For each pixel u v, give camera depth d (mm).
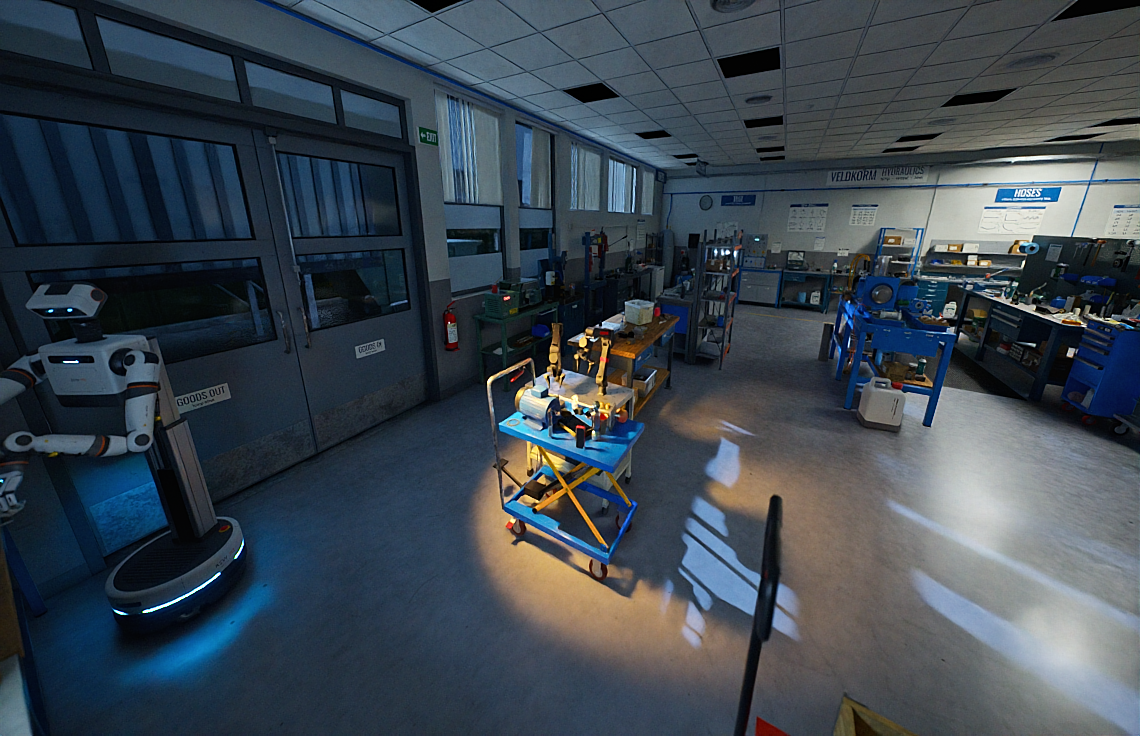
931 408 3897
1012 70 3599
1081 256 5101
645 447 3528
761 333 7253
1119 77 3739
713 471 3196
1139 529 2629
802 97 4427
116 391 1663
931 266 8164
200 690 1676
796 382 5017
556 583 2190
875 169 8286
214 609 2024
